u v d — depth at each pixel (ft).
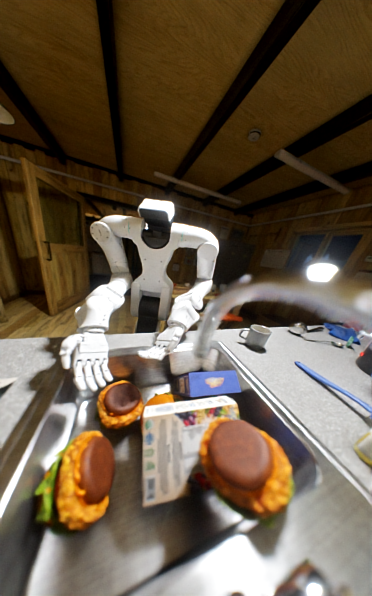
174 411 1.009
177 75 3.354
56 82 3.910
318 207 7.650
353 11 2.226
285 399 1.260
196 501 0.977
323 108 3.567
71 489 0.749
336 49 2.620
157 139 5.357
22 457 0.709
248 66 2.881
